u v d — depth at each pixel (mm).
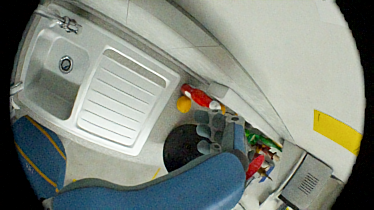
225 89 421
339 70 61
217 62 260
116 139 526
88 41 356
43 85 395
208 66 329
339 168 285
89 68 390
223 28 145
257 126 583
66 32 300
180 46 294
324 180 407
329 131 163
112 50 412
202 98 451
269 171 2040
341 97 80
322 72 86
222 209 86
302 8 51
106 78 437
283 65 133
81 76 496
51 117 353
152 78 514
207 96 450
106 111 473
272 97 263
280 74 157
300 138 433
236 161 95
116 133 516
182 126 597
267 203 1843
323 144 257
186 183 76
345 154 152
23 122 294
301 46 85
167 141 613
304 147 557
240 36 140
